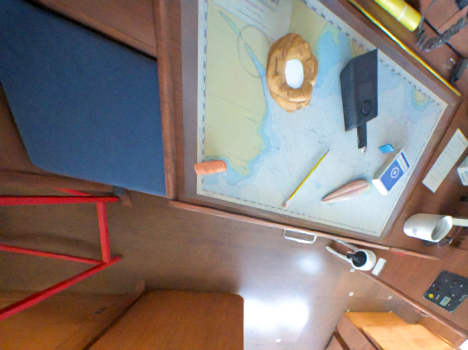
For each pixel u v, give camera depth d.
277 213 0.385
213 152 0.300
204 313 1.097
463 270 0.578
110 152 0.492
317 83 0.291
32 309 0.899
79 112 0.441
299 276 1.520
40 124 0.435
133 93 0.450
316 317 1.880
